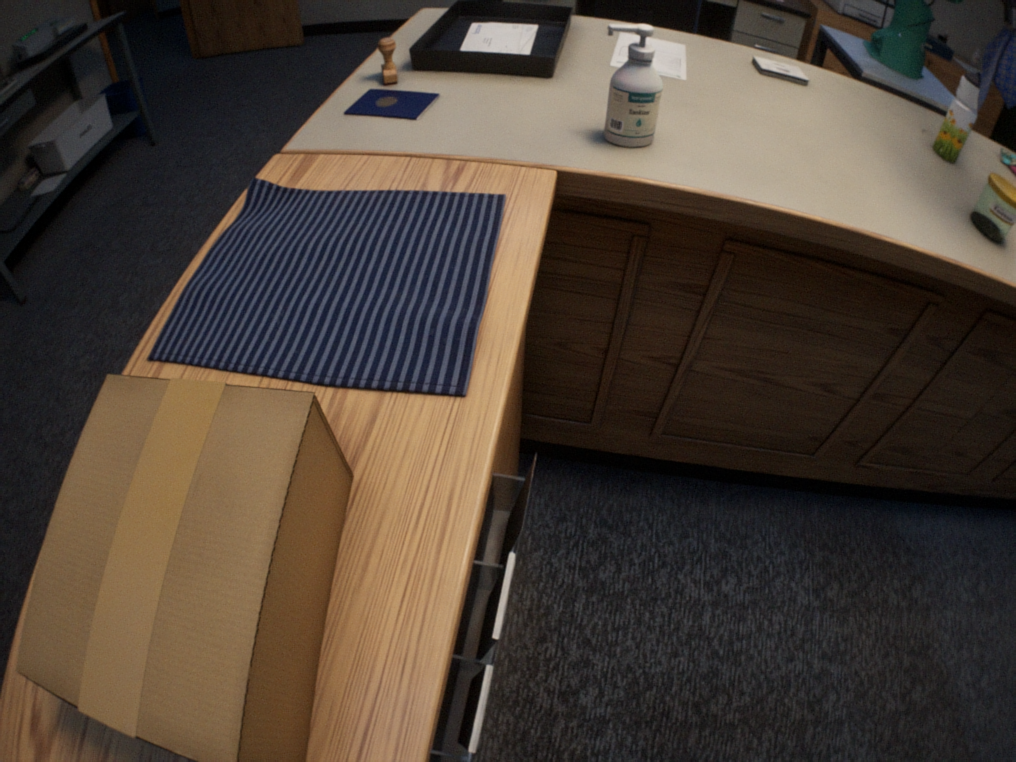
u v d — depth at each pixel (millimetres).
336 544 403
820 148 783
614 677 1191
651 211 833
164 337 524
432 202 644
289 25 3203
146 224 2161
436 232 612
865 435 1181
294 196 651
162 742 212
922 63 1043
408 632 374
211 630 255
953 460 1193
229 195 2248
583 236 900
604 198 718
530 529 1415
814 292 885
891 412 1094
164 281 1934
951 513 1396
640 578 1337
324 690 344
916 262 664
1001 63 452
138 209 2238
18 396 1600
